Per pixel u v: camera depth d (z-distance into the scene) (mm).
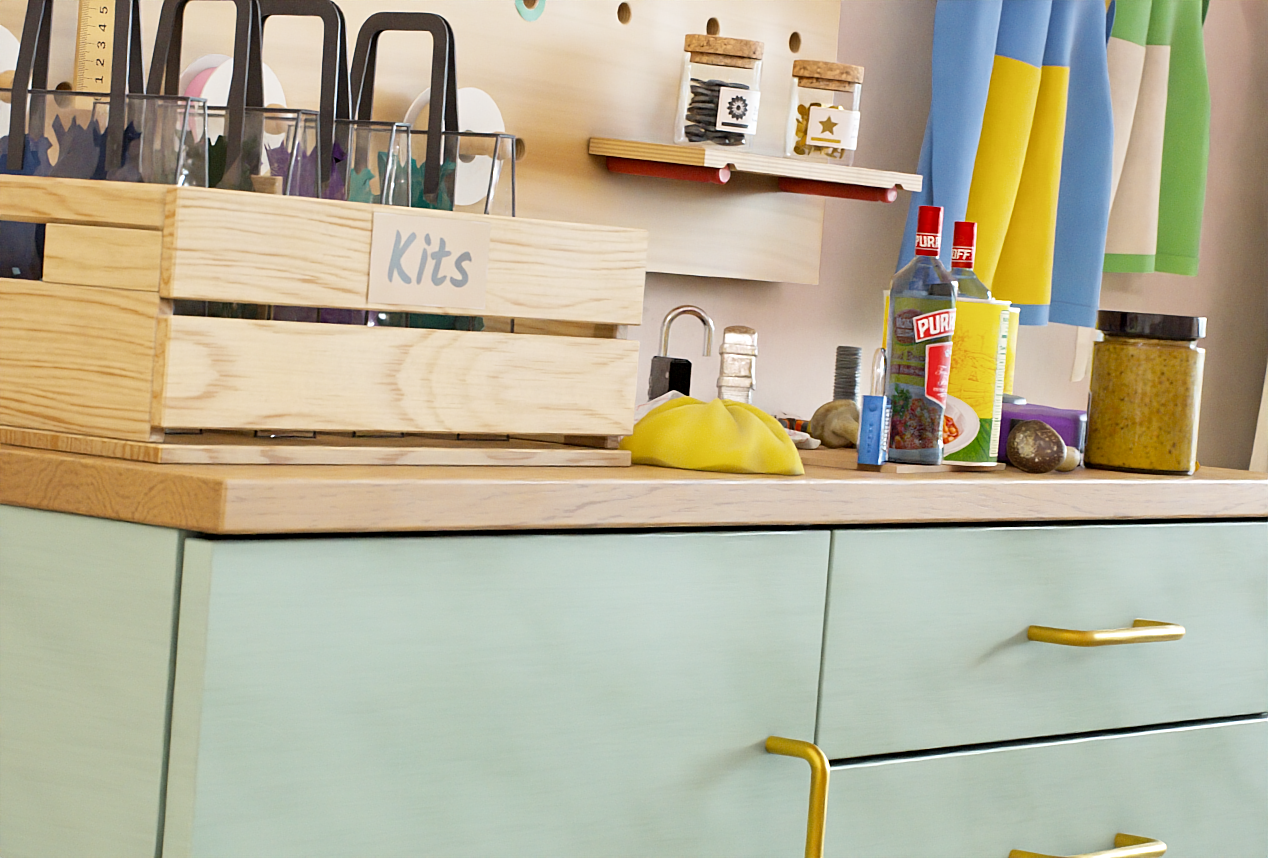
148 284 1668
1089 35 2885
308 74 2244
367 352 1771
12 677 1692
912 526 2099
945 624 2124
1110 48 2985
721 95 2466
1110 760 2298
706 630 1931
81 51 2052
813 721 2021
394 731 1732
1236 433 3354
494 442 1931
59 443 1702
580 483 1814
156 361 1665
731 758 1960
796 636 2000
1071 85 2893
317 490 1657
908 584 2087
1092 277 2934
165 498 1628
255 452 1714
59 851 1673
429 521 1723
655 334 2620
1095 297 2940
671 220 2559
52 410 1705
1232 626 2414
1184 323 2343
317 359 1742
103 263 1685
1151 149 3030
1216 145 3270
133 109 1775
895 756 2110
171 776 1633
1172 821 2372
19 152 1799
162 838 1640
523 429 1874
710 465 1968
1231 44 3274
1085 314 2937
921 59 2868
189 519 1619
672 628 1906
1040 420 2314
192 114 1938
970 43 2746
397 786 1738
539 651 1816
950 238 2752
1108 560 2272
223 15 2179
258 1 1917
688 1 2551
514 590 1796
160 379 1663
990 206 2795
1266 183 3354
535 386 1879
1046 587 2213
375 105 2296
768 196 2651
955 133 2748
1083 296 2935
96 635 1659
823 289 2788
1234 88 3287
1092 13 2880
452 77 1944
